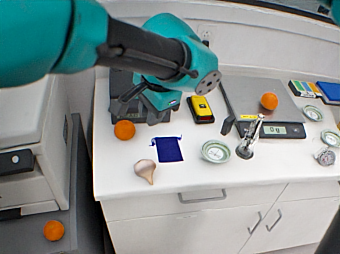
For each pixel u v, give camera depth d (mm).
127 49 239
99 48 201
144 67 286
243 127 884
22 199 698
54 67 192
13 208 713
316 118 1048
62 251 765
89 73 883
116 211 831
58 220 803
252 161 863
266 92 984
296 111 972
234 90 943
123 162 752
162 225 996
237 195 942
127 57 252
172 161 789
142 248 1132
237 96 930
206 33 867
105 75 889
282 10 861
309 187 1022
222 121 918
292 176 877
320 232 1573
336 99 1106
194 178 782
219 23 846
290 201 1093
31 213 766
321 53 1051
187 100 907
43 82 583
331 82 1188
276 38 950
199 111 866
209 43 910
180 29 357
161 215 934
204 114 865
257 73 1066
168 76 335
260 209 1088
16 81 163
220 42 922
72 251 783
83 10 170
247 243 1409
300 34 947
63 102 793
